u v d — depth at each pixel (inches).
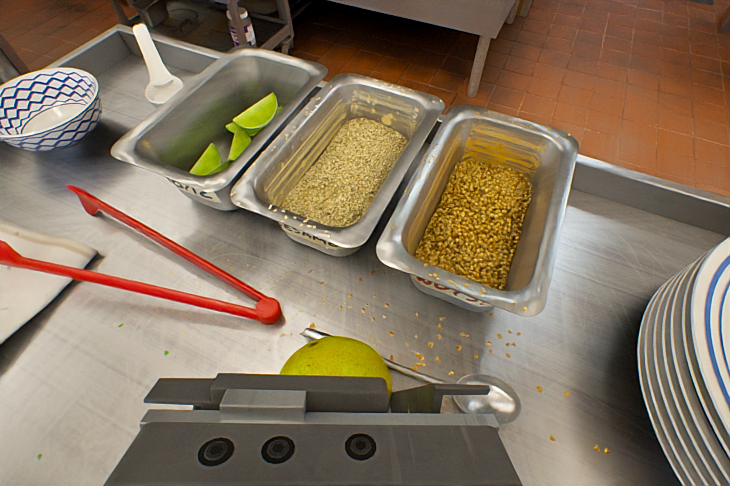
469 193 12.08
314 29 85.58
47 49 80.19
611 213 13.15
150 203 13.21
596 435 9.22
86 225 12.65
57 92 15.26
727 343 7.82
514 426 9.33
